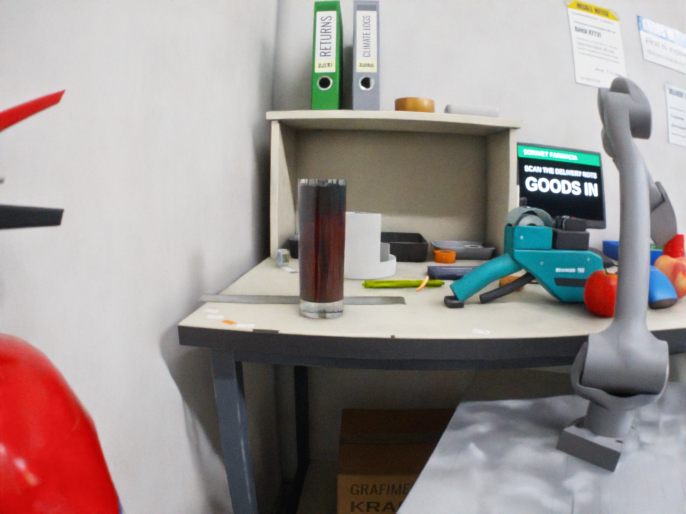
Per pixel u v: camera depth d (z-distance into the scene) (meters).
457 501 0.349
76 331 0.354
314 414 1.285
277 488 1.263
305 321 0.545
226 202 0.812
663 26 0.970
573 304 0.609
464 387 1.234
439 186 1.128
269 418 1.185
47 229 0.310
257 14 0.905
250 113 0.934
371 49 0.874
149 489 0.465
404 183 1.134
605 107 0.489
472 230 1.140
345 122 0.973
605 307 0.517
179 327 0.515
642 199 0.424
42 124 0.286
